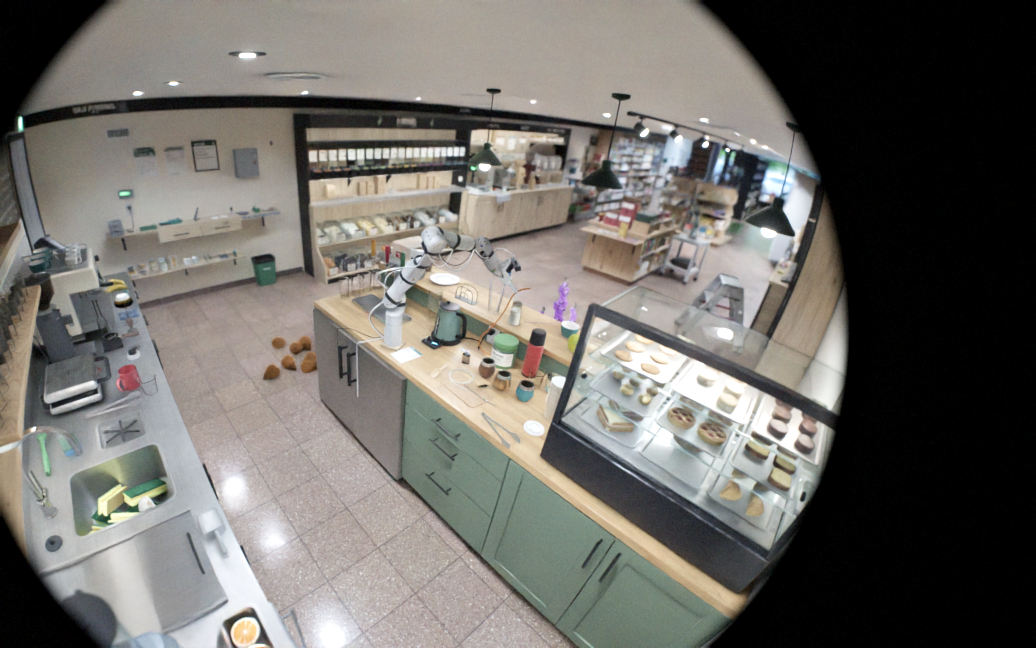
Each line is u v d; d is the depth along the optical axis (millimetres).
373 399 2275
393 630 1657
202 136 3936
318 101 4553
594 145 8948
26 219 3047
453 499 1949
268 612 952
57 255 2085
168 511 1191
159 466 1491
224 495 2249
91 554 1009
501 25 703
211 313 4247
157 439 1462
